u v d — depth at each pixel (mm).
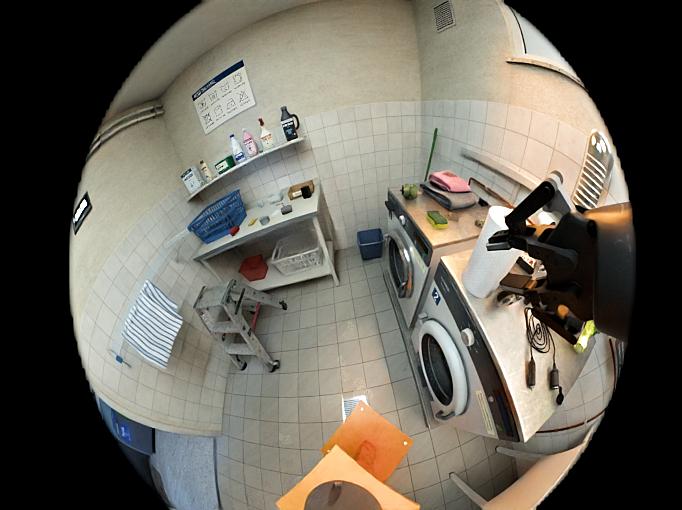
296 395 1088
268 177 1346
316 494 213
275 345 1407
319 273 1624
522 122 340
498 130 497
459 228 611
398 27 539
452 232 602
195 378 841
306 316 1575
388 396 1002
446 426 762
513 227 93
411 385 1018
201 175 1108
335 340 1368
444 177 716
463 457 574
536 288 90
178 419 509
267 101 885
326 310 1585
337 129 1170
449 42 409
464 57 408
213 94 666
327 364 1237
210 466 565
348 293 1674
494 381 280
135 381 301
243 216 1306
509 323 324
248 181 1317
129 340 285
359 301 1589
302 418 964
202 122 788
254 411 998
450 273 482
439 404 571
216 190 1269
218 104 747
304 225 1808
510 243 103
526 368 234
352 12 439
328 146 1264
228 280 1616
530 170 411
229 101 770
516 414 183
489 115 504
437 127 985
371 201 1731
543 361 219
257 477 611
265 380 1185
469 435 664
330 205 1692
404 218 805
